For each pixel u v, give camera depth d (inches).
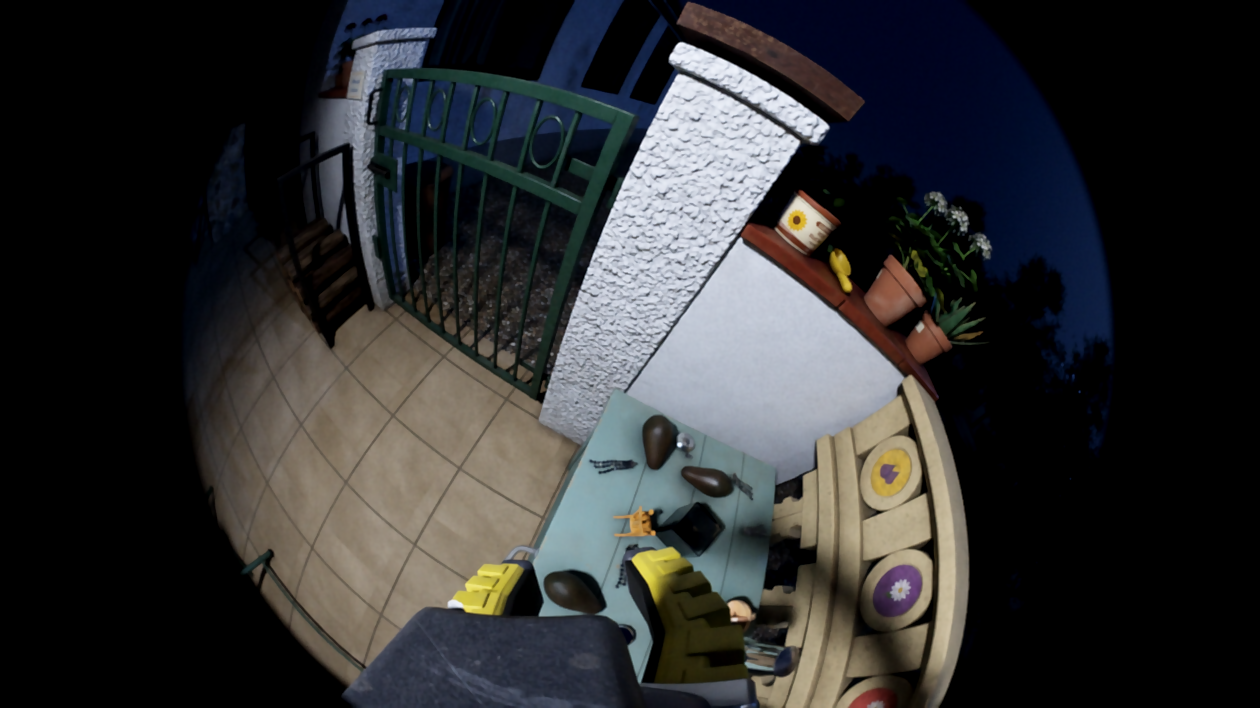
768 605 18.75
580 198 20.78
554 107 85.19
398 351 36.91
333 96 11.97
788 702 7.00
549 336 30.91
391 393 32.70
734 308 21.25
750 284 19.65
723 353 24.26
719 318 22.16
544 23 46.17
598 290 23.15
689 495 22.73
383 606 14.07
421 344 39.84
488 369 40.23
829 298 17.56
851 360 20.72
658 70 136.18
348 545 16.45
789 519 24.76
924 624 5.18
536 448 39.37
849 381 21.96
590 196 19.82
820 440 25.52
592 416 35.71
